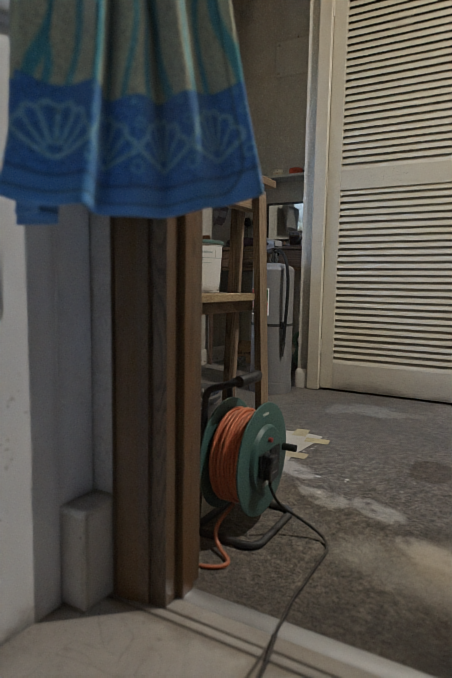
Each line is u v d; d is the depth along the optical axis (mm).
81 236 817
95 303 845
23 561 763
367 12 2308
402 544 1048
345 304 2460
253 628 787
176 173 596
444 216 2210
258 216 1326
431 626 800
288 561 976
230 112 608
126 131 565
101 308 840
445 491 1321
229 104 607
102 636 765
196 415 872
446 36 2145
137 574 839
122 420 817
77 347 826
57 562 823
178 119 582
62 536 827
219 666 709
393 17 2237
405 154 2269
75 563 818
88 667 705
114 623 794
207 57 605
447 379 2263
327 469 1461
